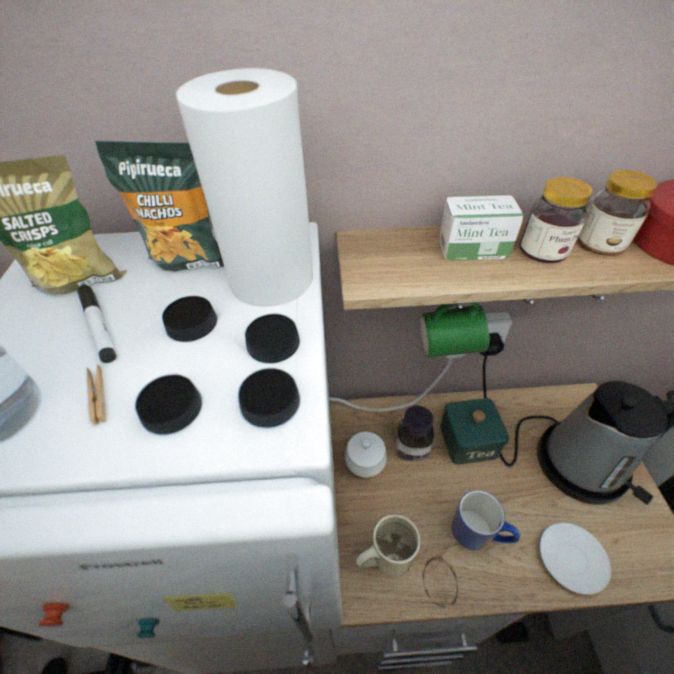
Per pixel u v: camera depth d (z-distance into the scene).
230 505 0.361
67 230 0.495
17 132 0.560
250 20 0.487
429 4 0.487
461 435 0.861
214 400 0.433
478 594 0.749
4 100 0.532
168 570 0.396
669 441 0.960
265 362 0.462
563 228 0.581
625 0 0.496
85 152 0.584
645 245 0.637
